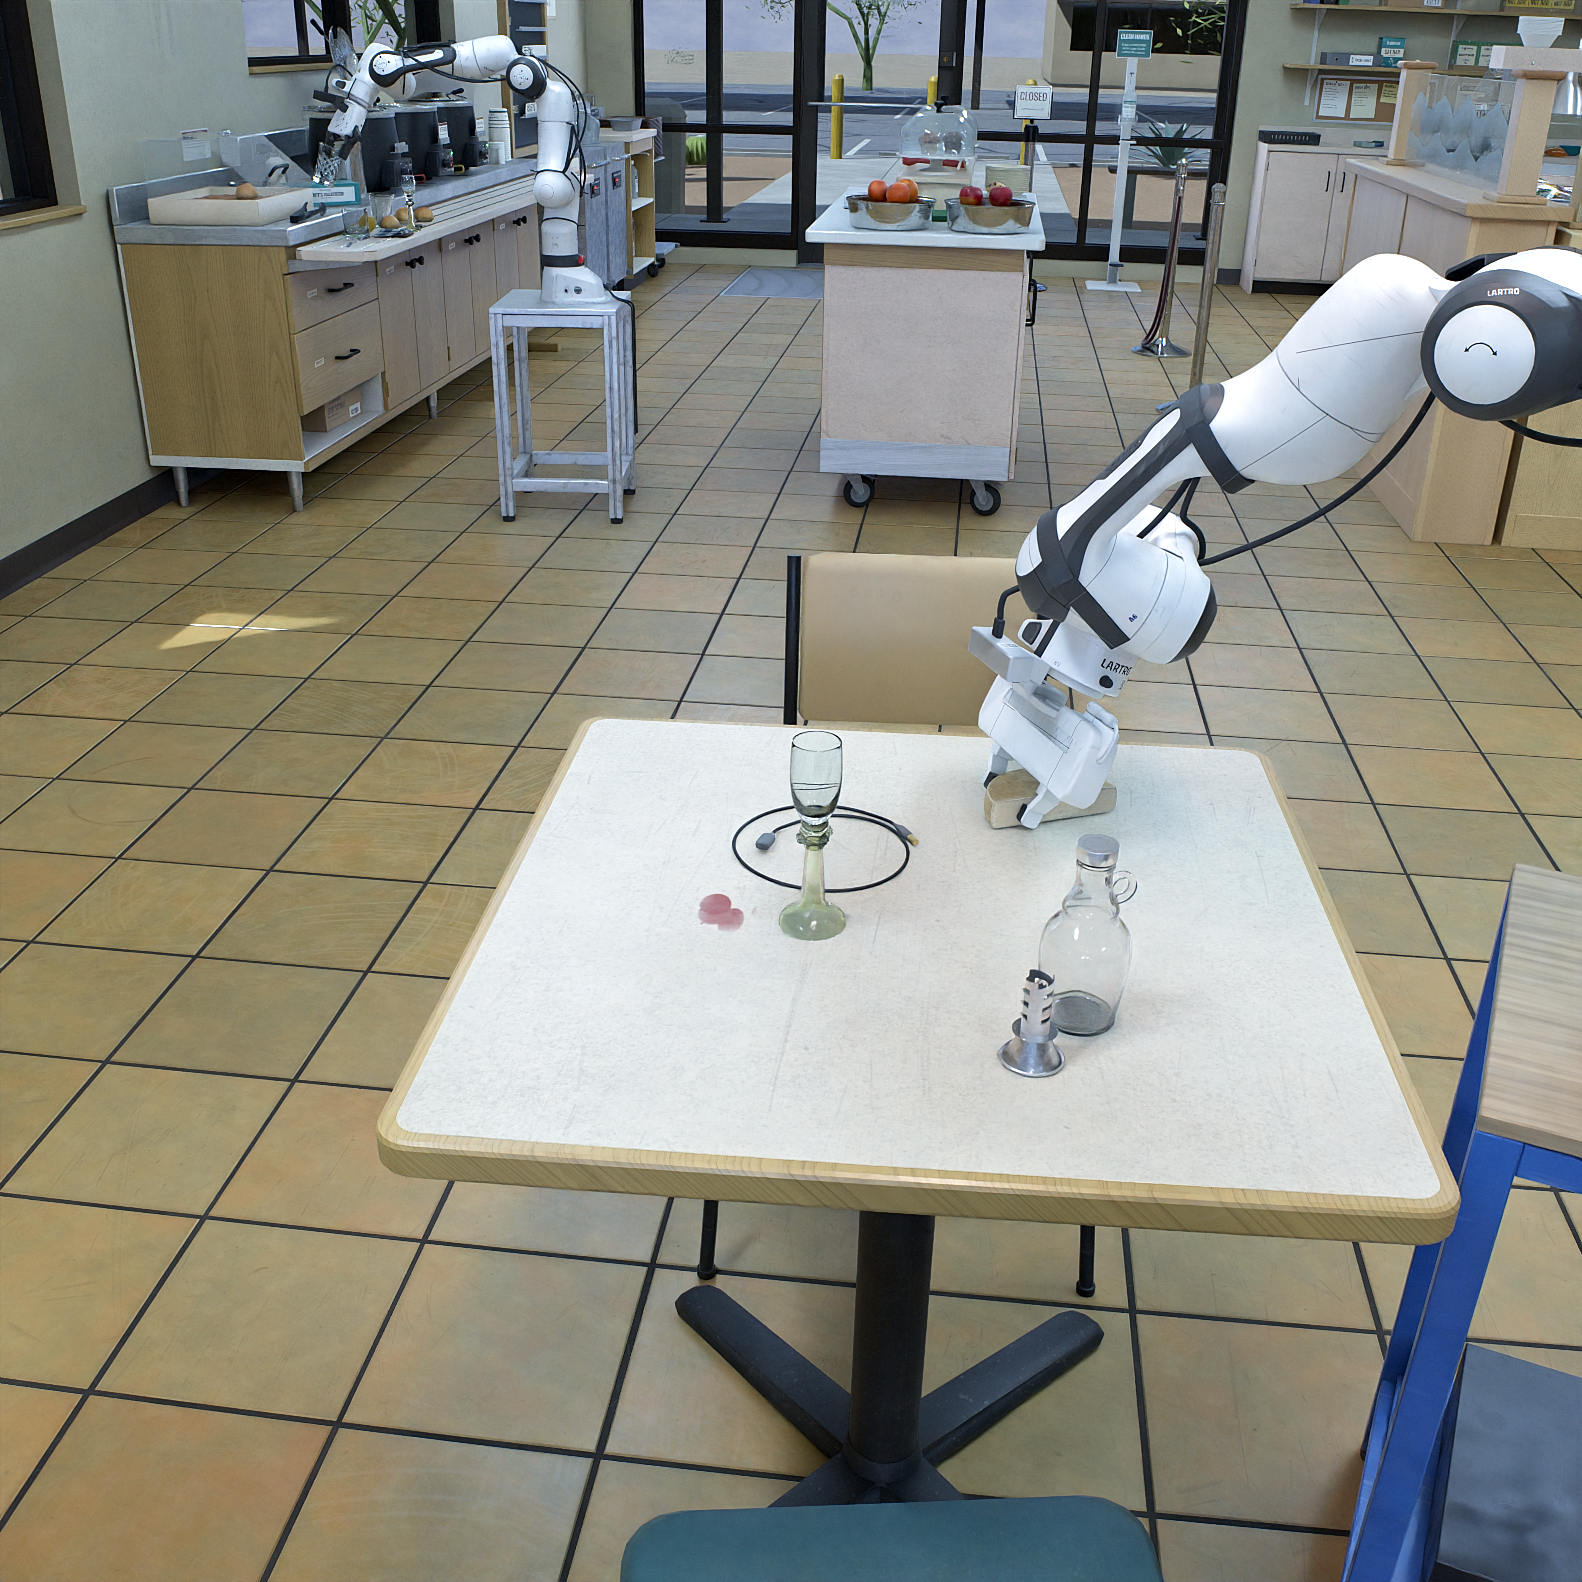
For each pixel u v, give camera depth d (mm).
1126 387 7104
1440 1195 1048
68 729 3508
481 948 1309
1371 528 5138
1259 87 9663
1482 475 4899
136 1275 1984
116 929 2741
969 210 4683
